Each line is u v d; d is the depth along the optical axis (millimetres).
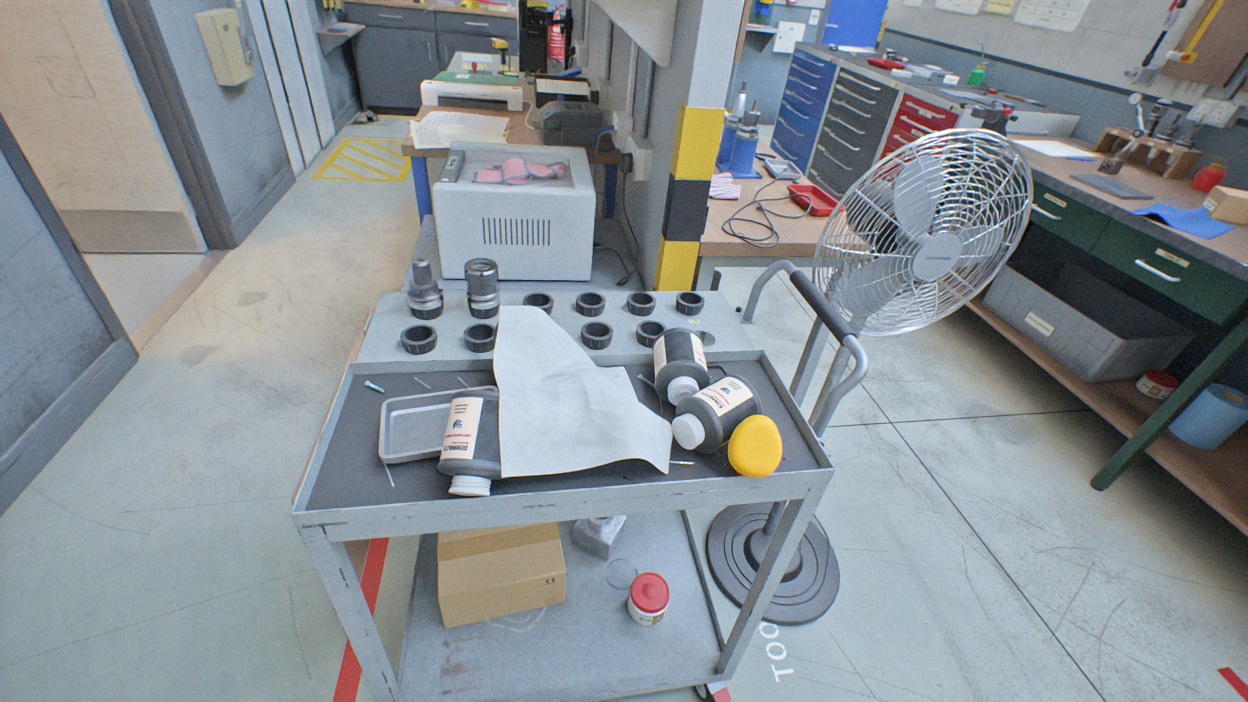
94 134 2261
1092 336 2101
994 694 1358
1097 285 2434
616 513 743
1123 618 1563
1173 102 2278
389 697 958
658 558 1419
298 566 1442
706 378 845
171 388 1912
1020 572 1653
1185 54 2179
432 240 1526
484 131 1761
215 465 1672
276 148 3212
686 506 762
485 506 683
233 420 1823
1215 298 1579
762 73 5591
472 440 657
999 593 1588
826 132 3656
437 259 1442
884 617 1492
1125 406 2030
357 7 4265
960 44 3367
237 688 1206
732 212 1425
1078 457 2098
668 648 1238
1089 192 1916
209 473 1647
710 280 1368
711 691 1202
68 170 2324
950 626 1491
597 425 726
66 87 2149
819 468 800
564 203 1276
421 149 1612
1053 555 1716
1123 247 1818
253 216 2889
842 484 1866
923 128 2725
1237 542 1835
